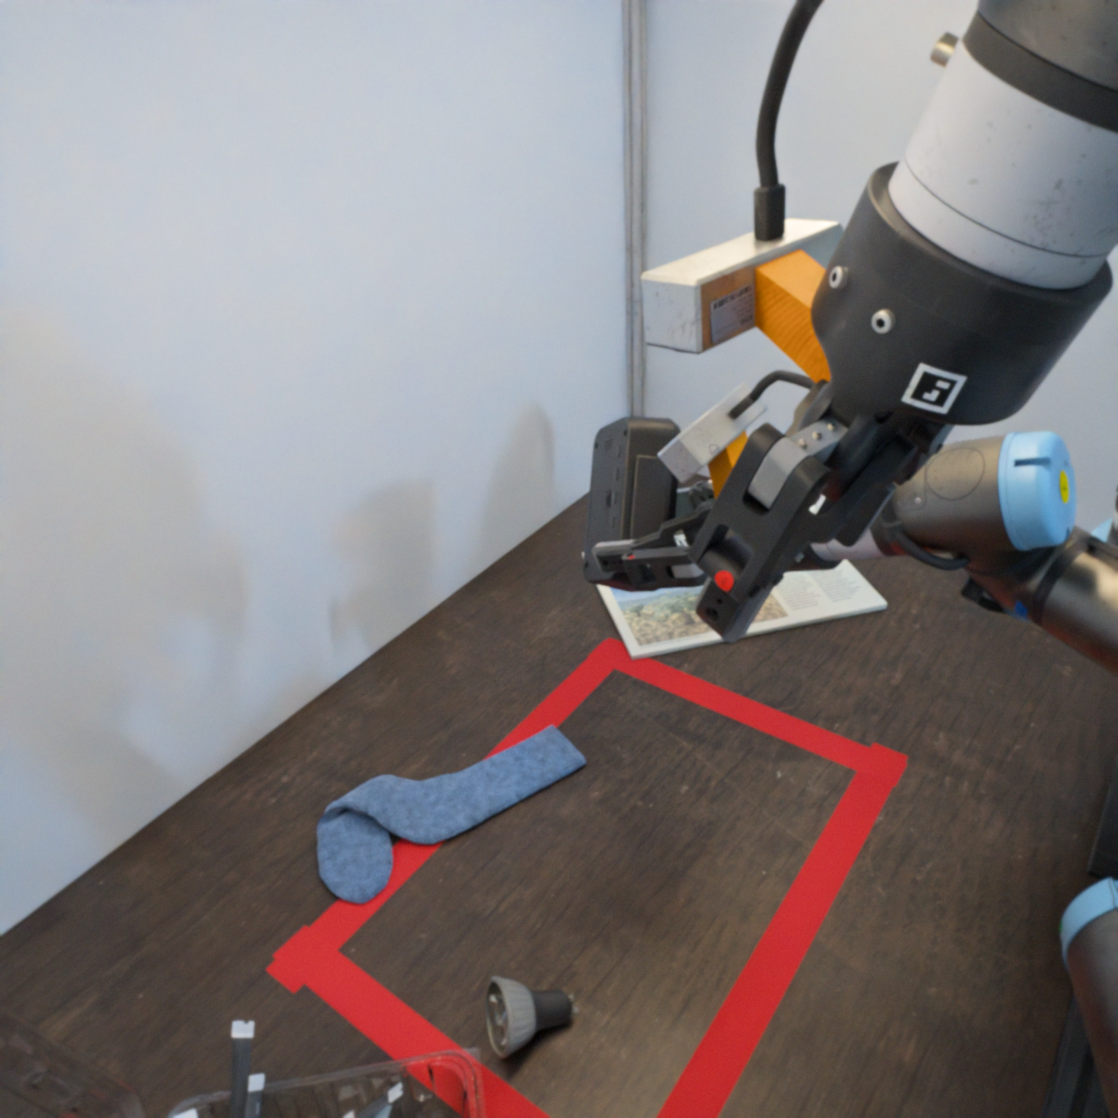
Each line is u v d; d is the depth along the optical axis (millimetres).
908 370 247
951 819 713
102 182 563
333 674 887
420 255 814
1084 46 187
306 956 640
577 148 954
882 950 621
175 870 708
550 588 1011
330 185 709
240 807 761
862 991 597
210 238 638
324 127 688
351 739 825
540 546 1086
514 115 859
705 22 918
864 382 258
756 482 264
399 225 782
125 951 648
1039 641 891
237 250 659
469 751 805
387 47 712
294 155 673
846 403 265
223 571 738
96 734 682
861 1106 535
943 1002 587
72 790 679
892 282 238
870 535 507
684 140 997
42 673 631
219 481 708
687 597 972
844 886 667
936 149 223
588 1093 551
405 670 904
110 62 543
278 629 808
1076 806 716
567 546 1083
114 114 556
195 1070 572
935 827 708
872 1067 554
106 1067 575
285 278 701
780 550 278
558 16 866
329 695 877
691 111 975
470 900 674
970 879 665
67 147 539
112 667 677
